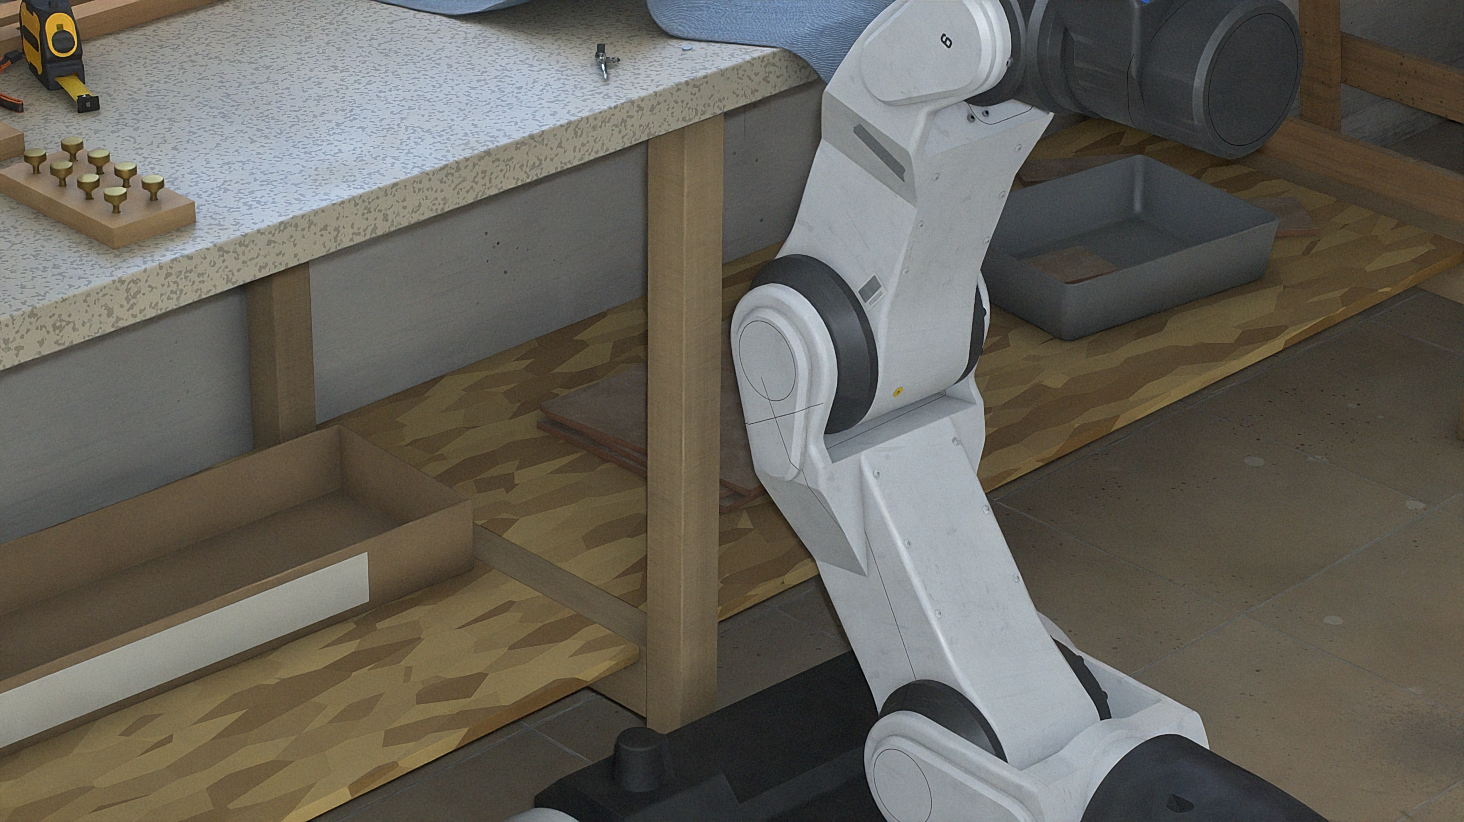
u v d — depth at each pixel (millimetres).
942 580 2798
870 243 2706
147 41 2832
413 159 2623
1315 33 4382
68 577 3146
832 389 2740
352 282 3466
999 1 2501
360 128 2675
